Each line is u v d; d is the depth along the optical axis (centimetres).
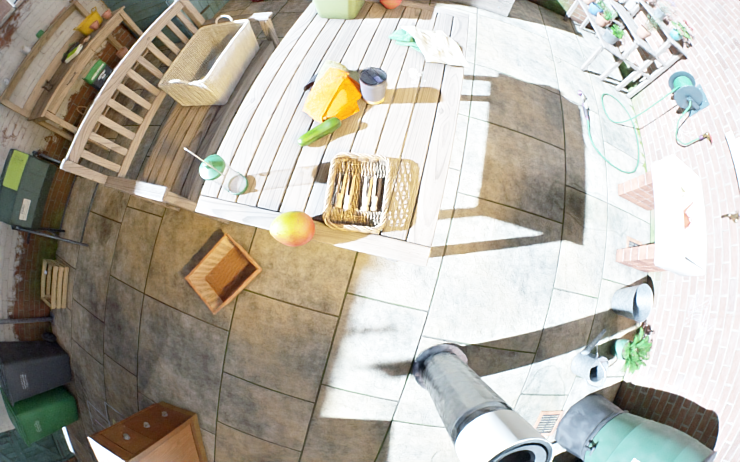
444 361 121.0
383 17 90.8
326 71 77.2
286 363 143.0
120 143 169.4
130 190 92.2
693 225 94.2
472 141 157.6
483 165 155.3
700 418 41.4
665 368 93.6
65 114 129.2
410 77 84.9
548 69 166.5
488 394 78.0
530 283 144.8
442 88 84.1
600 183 151.9
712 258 76.7
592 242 146.5
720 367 45.3
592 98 162.4
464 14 90.7
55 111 94.5
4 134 65.2
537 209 150.7
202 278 146.3
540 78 164.9
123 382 141.5
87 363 143.5
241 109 85.2
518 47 170.2
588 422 107.6
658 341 110.4
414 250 76.7
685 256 99.3
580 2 134.3
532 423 131.4
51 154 130.2
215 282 149.1
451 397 86.9
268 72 87.4
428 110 82.7
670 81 88.0
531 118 159.5
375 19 90.5
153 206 159.0
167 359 144.1
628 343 114.7
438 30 88.8
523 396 135.0
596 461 78.7
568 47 171.6
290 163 81.3
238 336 145.7
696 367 66.1
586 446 90.8
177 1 81.5
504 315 142.9
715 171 73.0
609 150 155.3
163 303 150.0
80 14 76.4
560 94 162.9
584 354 130.8
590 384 121.1
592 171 153.2
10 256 99.2
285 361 143.1
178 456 103.9
